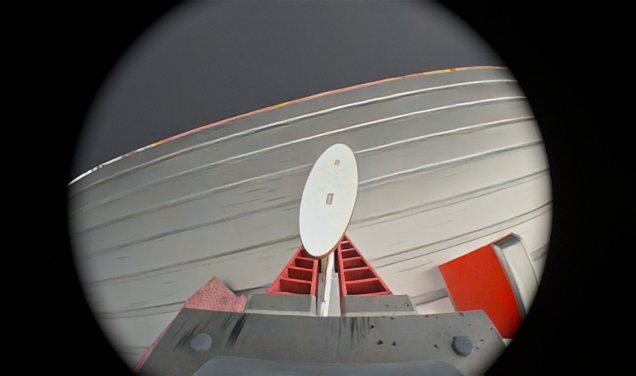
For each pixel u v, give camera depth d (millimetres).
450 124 279
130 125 300
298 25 239
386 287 92
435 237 218
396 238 224
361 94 325
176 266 252
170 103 290
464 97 299
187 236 258
